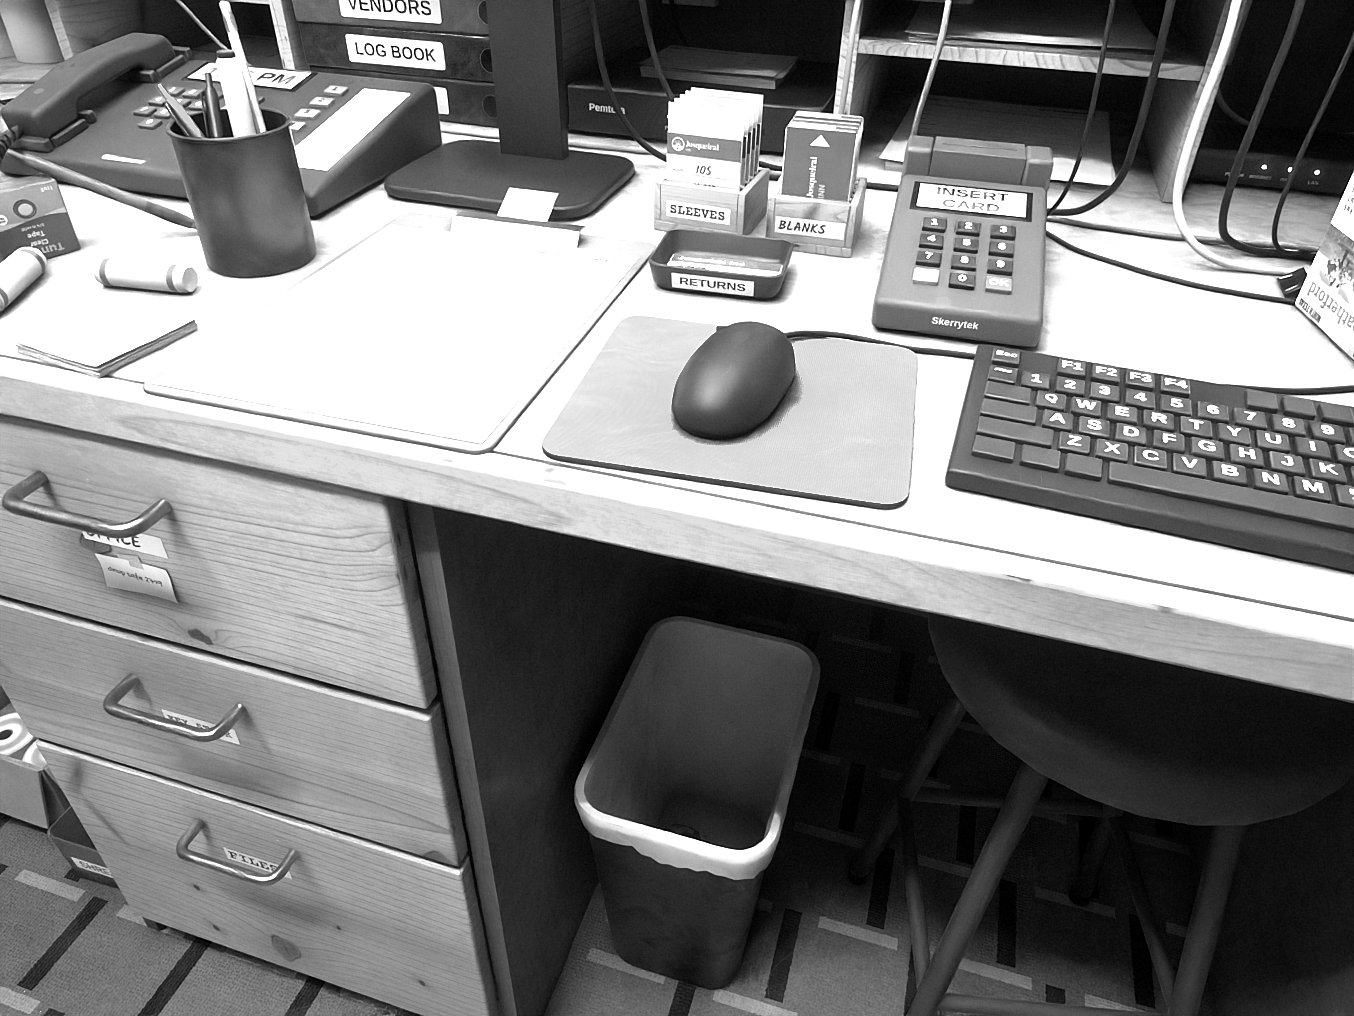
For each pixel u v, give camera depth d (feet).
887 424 1.794
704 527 1.600
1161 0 3.539
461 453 1.712
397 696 2.176
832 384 1.914
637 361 1.977
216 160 2.140
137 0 3.967
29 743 3.998
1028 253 2.180
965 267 2.140
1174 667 2.226
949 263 2.166
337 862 2.734
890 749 4.393
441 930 2.781
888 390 1.898
